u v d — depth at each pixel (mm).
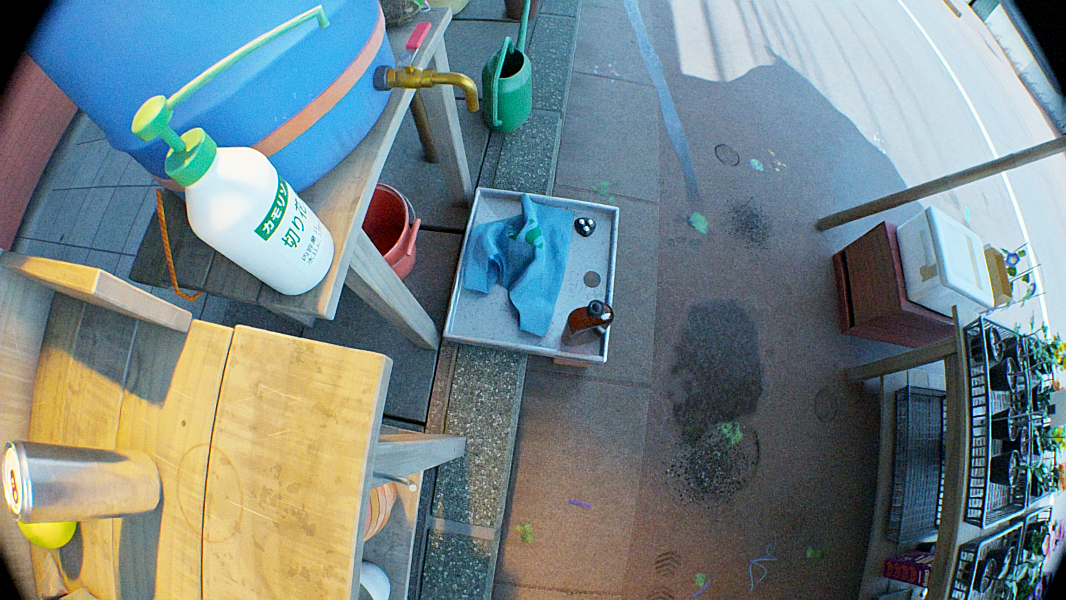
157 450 230
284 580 212
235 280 398
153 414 238
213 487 227
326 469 237
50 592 153
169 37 167
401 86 412
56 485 112
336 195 428
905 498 769
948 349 649
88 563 185
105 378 242
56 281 155
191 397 244
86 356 246
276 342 259
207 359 253
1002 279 706
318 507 229
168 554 206
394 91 476
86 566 184
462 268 930
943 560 495
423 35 391
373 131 455
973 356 554
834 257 1196
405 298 656
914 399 919
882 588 753
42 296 242
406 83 407
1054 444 384
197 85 168
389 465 370
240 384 249
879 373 921
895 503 830
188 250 409
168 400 242
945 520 538
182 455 231
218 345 257
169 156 200
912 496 828
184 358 253
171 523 215
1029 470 370
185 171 201
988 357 520
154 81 189
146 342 255
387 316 670
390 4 492
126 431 231
